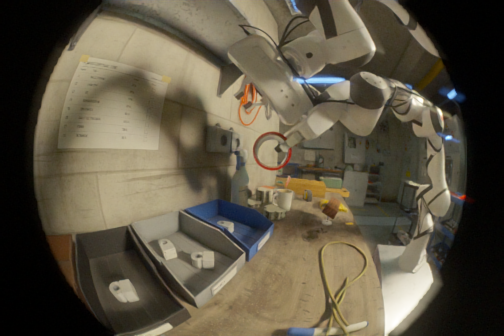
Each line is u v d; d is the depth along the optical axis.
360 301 0.094
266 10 0.843
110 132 0.188
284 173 4.015
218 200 0.524
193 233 0.339
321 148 3.450
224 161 0.584
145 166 0.285
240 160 0.550
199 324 0.090
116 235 0.178
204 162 0.481
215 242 0.300
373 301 0.074
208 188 0.508
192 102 0.399
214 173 0.533
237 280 0.212
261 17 0.759
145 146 0.280
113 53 0.124
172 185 0.365
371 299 0.082
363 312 0.063
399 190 2.161
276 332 0.085
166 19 0.190
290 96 0.244
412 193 1.500
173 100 0.335
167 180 0.349
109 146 0.190
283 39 0.193
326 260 0.257
